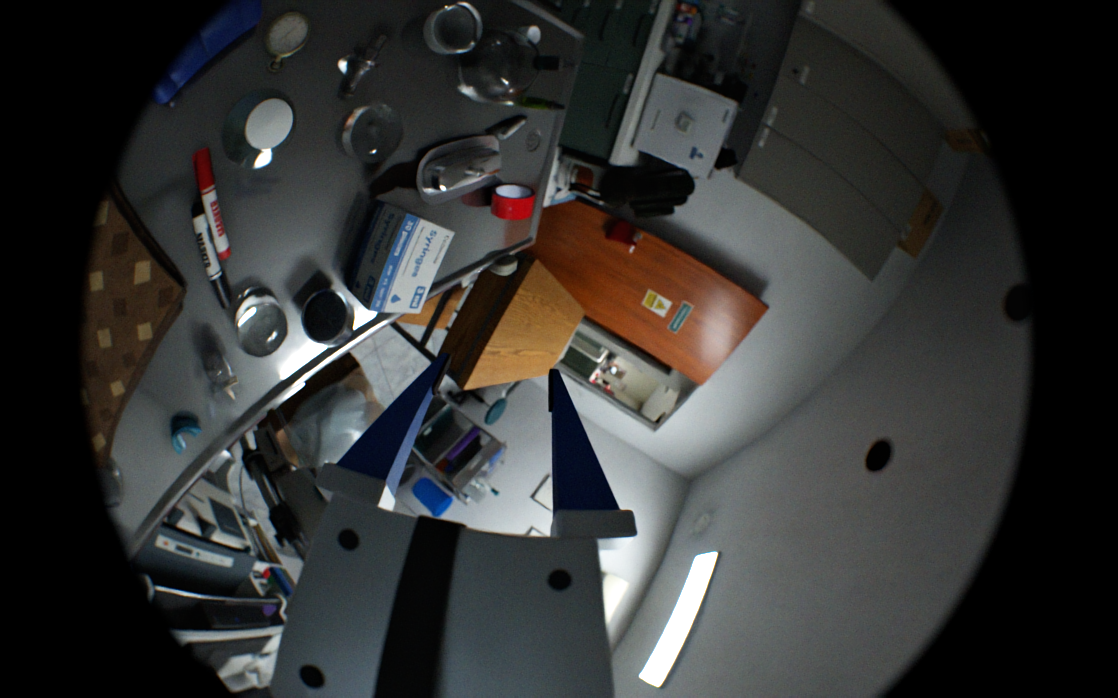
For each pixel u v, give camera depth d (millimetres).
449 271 580
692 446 2756
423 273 407
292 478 371
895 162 456
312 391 911
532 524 2419
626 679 1104
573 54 415
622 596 2005
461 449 2350
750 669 526
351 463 84
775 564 1022
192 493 308
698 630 1100
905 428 620
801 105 657
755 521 1501
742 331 1752
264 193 171
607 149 1177
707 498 2421
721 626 975
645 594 2033
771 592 877
